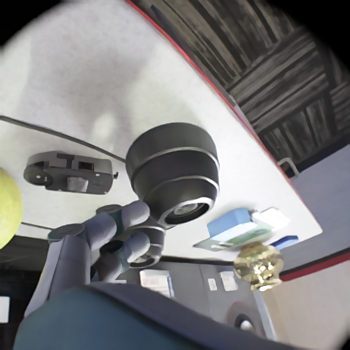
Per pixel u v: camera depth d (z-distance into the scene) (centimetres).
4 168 18.0
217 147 21.3
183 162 16.1
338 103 127.5
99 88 13.7
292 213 44.0
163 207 16.5
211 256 64.8
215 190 17.6
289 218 46.6
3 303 23.8
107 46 11.4
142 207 11.6
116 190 24.7
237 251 65.7
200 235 44.9
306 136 155.2
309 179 177.2
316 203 168.3
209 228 38.9
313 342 140.3
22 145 16.3
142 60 12.6
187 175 15.8
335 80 109.9
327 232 156.7
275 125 139.8
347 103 127.8
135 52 12.1
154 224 29.3
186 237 44.4
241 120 20.7
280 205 38.5
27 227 28.4
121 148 19.0
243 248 60.0
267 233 54.0
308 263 161.4
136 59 12.5
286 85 111.6
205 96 15.8
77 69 12.2
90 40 10.9
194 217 20.5
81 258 6.9
